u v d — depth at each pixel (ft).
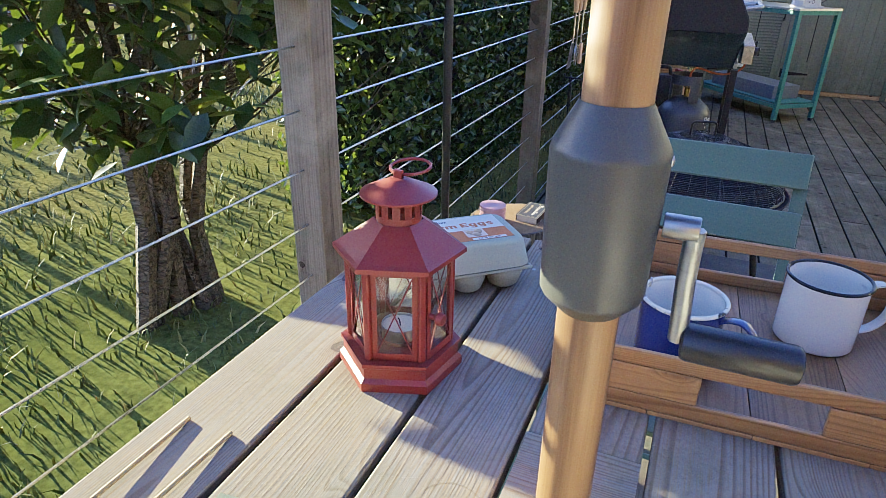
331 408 1.880
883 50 17.851
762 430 1.766
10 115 15.079
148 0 4.351
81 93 4.256
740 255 8.514
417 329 1.887
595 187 1.030
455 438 1.773
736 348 1.126
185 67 2.729
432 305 2.157
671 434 1.805
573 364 1.236
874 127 15.414
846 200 10.584
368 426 1.812
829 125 15.521
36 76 4.368
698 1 9.231
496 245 2.457
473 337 2.247
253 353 2.131
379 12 8.732
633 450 1.743
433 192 1.838
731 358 1.127
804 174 3.371
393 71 8.592
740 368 1.129
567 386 1.262
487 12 10.609
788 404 1.914
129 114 5.298
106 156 5.130
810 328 2.124
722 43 9.347
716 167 3.538
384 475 1.642
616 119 1.010
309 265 3.994
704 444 1.771
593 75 1.018
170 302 7.074
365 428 1.804
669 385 1.816
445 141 5.180
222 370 2.041
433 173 10.012
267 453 1.706
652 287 2.118
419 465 1.677
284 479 1.623
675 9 9.390
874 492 1.621
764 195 6.753
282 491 1.587
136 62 5.761
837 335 2.100
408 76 9.198
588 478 1.372
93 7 4.618
